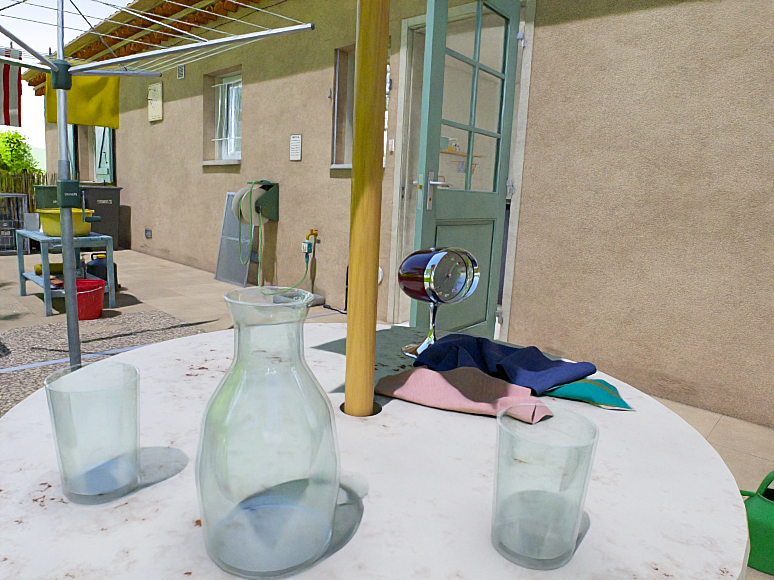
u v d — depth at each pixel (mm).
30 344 2983
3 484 416
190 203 5993
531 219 3046
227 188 5382
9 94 2482
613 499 445
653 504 438
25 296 4198
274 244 4887
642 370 2685
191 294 4601
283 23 4475
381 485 456
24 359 2727
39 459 460
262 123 4834
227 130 5761
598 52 2670
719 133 2326
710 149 2360
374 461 498
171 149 6213
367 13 513
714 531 400
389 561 359
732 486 467
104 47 7019
